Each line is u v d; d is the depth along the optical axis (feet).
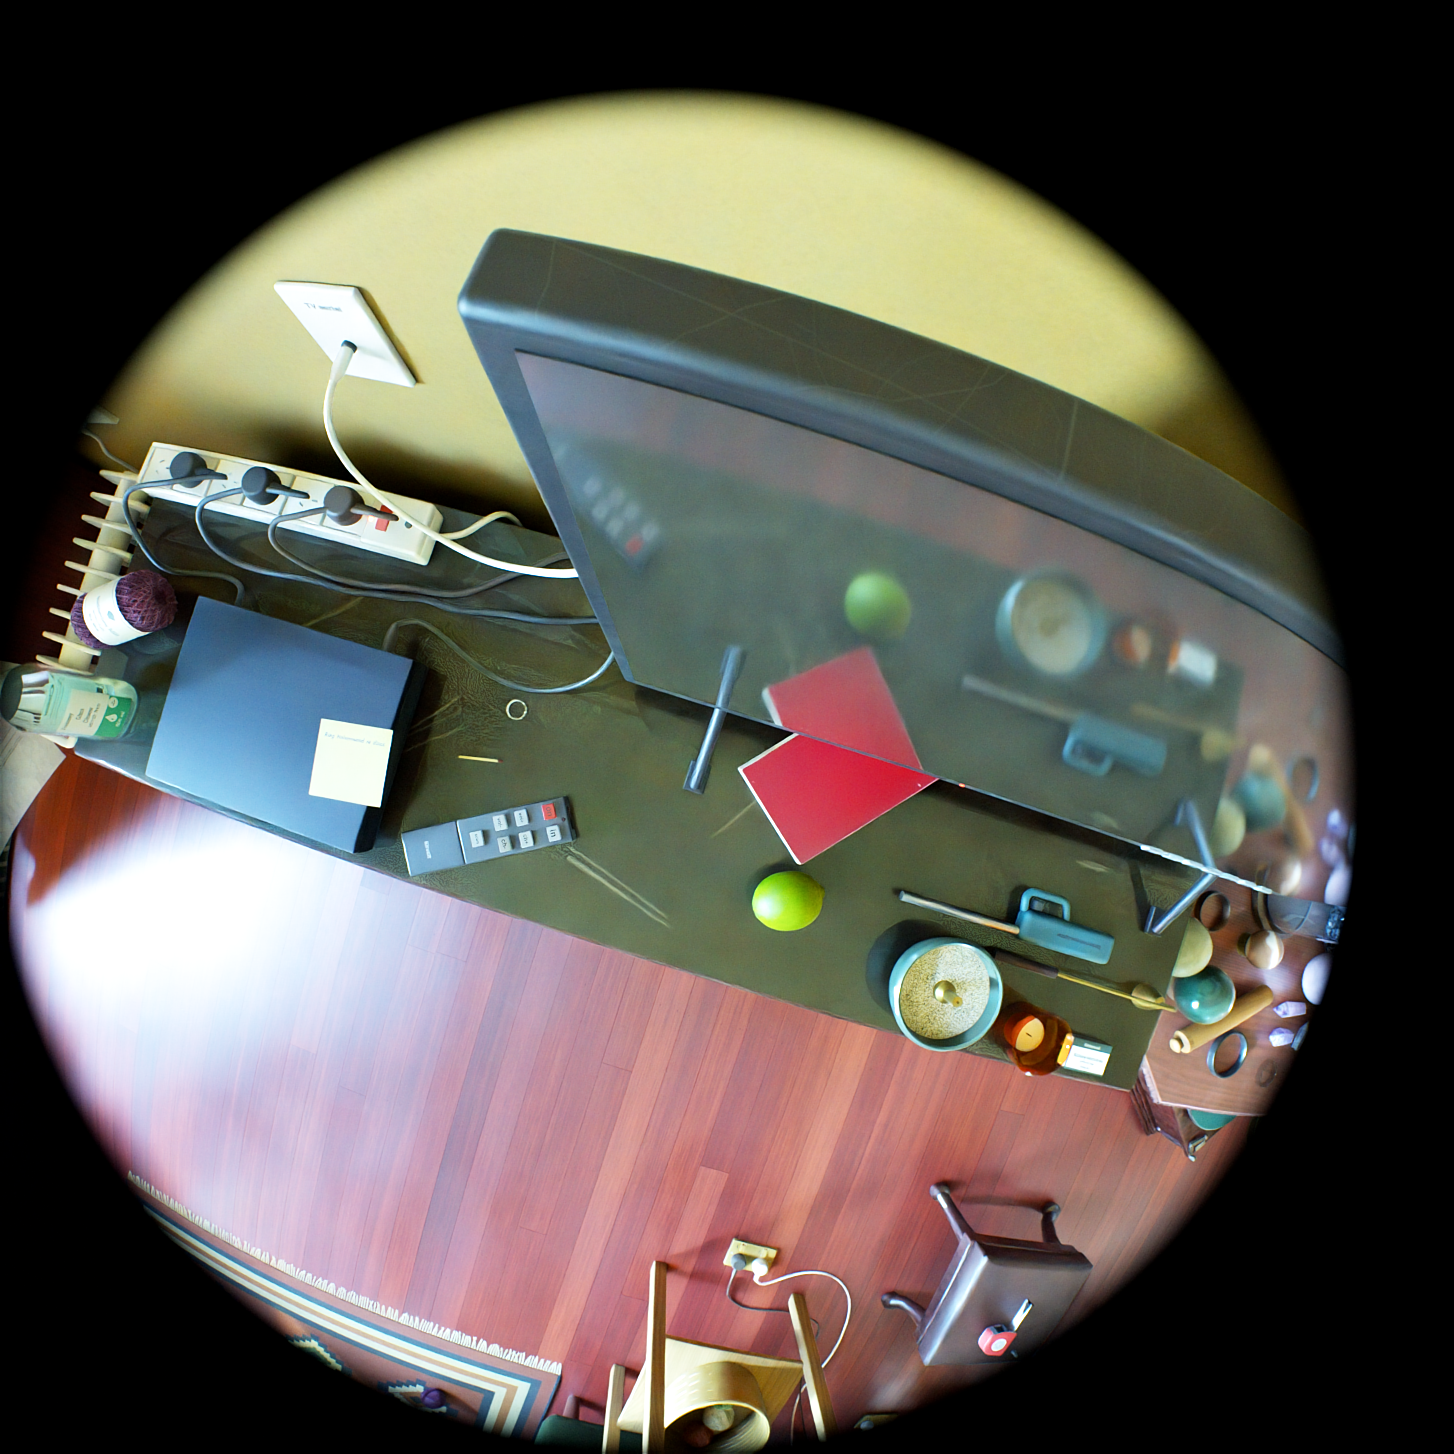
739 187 0.760
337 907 4.565
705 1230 4.510
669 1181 4.520
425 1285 4.497
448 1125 4.529
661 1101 4.534
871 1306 4.492
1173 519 0.353
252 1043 4.542
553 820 1.931
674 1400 3.558
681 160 0.734
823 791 1.956
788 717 1.525
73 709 1.730
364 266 1.112
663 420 0.426
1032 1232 4.503
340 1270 4.498
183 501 1.983
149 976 4.552
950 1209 4.310
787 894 1.823
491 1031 4.545
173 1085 4.532
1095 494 0.355
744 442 0.424
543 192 0.848
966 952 1.901
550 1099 4.534
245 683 1.866
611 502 0.595
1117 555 0.397
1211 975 2.253
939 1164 4.519
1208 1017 2.222
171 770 1.860
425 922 4.563
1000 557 0.462
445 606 2.000
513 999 4.551
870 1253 4.503
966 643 0.666
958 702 0.909
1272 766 0.668
